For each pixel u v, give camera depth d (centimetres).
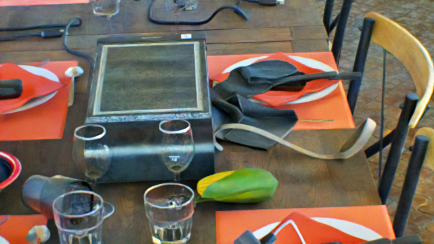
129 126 202.3
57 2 295.1
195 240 186.3
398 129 218.1
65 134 223.7
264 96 231.2
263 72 241.6
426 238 327.1
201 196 192.7
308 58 249.4
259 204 196.5
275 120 223.9
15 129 226.4
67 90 243.2
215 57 257.7
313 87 237.7
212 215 193.5
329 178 204.3
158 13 285.3
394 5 507.2
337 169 207.3
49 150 217.6
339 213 192.8
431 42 465.3
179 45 234.5
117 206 197.2
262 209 194.9
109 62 227.2
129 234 188.6
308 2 289.7
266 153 213.9
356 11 500.9
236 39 267.8
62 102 237.6
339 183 202.5
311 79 238.1
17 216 194.9
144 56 229.6
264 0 287.6
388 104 411.6
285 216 192.5
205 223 191.2
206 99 209.6
